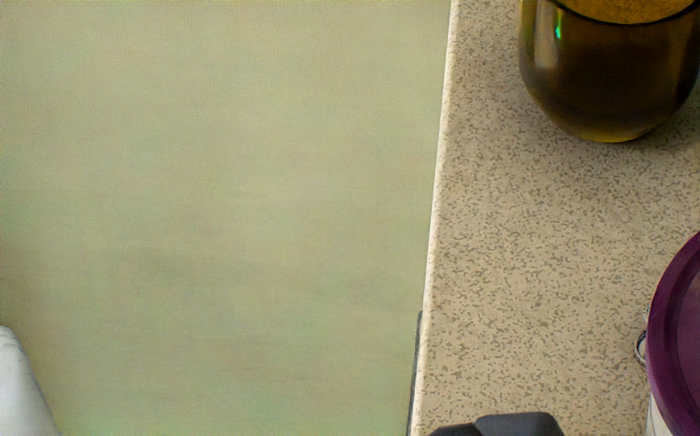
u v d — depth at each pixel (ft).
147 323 4.193
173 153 3.748
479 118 2.943
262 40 3.484
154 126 3.692
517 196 2.857
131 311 4.164
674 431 2.112
